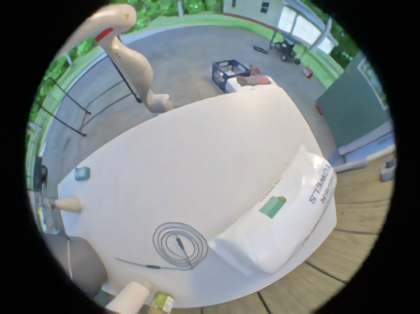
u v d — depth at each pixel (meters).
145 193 0.228
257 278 0.170
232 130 0.270
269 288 0.162
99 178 0.229
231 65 1.153
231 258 0.147
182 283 0.165
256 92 0.310
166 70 1.363
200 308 0.141
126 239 0.192
